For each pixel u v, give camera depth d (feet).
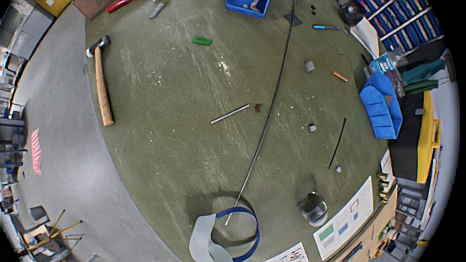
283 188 0.963
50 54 3.926
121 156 0.978
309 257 0.898
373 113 0.911
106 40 0.969
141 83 1.018
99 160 3.545
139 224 3.409
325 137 0.988
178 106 1.004
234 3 1.045
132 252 3.297
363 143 0.982
